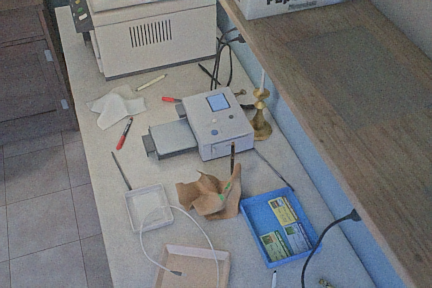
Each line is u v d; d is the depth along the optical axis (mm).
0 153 2421
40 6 1951
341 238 1224
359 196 582
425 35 766
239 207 1282
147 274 1156
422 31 771
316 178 1323
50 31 2200
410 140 645
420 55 772
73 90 1611
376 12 857
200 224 1252
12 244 2066
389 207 571
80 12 1495
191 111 1419
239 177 1261
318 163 1285
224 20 1775
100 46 1532
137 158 1406
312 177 1349
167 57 1654
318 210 1282
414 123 667
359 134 652
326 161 636
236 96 1590
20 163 2376
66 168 2354
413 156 625
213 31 1640
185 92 1604
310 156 1325
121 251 1198
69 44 1787
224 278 1133
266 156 1412
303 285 1130
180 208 1286
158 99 1581
